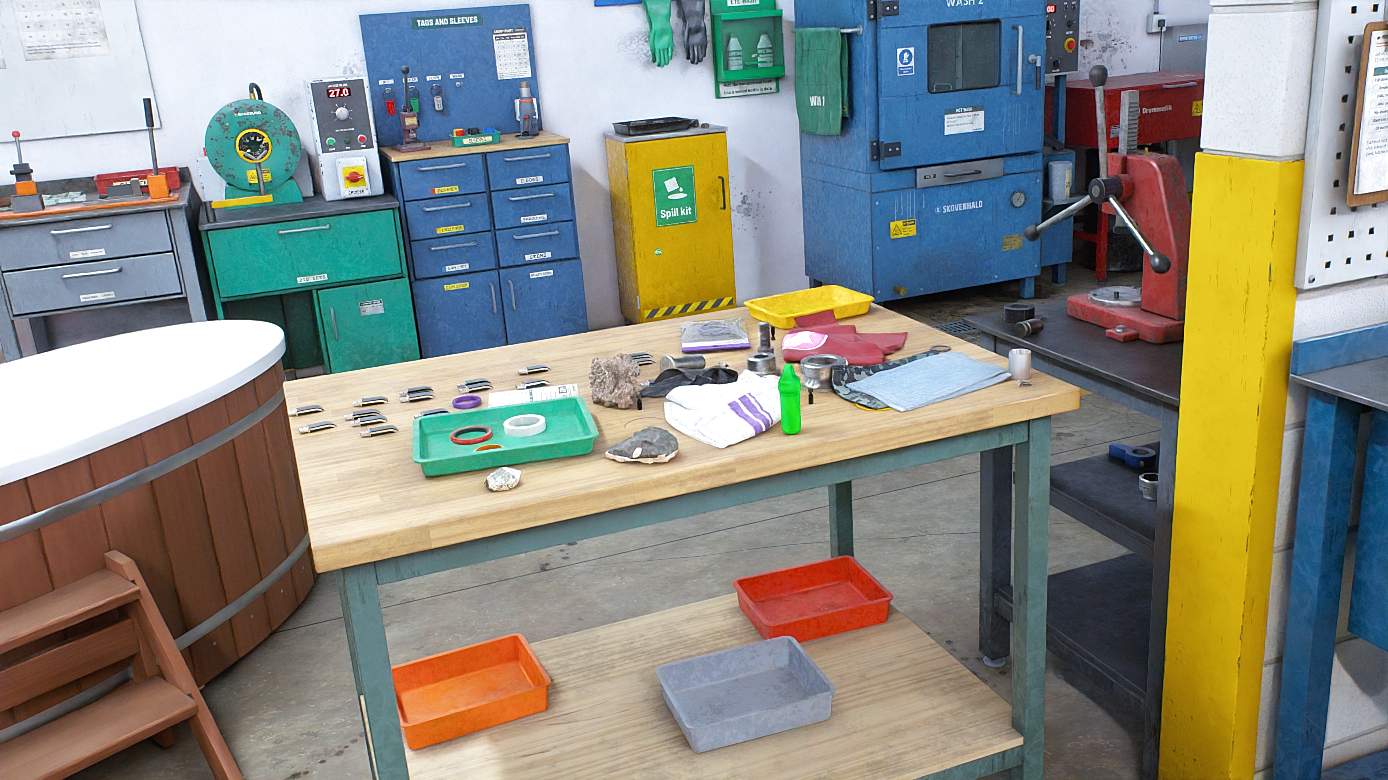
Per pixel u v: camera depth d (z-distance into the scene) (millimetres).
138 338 3231
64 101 4626
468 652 2316
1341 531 1736
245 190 4696
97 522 2495
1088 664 2312
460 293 4923
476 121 5198
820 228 5698
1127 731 2407
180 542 2690
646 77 5453
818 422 1753
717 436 1697
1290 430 1774
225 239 4428
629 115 5471
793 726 2083
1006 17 5146
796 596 2537
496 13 5108
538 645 2423
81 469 2451
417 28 5008
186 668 2407
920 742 2027
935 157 5202
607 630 2462
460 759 2069
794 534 3385
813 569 2557
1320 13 1572
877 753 2005
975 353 2026
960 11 5057
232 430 2833
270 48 4852
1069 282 5944
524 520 1543
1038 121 5346
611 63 5377
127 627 2472
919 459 1789
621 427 1790
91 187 4733
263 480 2963
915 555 3209
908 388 1834
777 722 2068
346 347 4694
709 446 1689
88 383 3159
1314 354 1687
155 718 2311
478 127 5208
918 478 3709
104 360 3183
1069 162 5573
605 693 2236
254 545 2929
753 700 2173
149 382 3263
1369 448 1689
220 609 2816
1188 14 6451
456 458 1634
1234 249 1720
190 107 4804
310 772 2461
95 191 4733
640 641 2410
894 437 1720
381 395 2026
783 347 2091
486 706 2134
